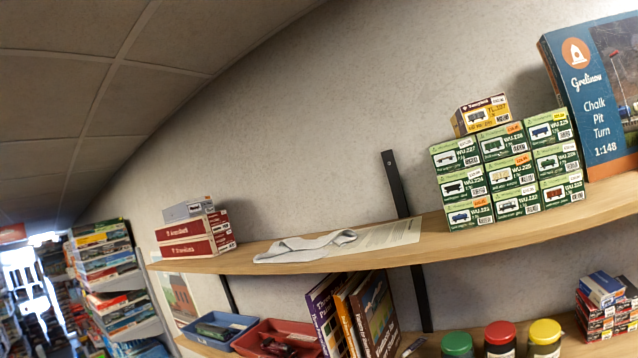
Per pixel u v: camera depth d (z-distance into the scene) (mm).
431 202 540
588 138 283
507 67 419
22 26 267
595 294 273
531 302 429
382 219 604
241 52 753
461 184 343
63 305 2471
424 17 490
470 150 331
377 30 550
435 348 485
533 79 394
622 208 176
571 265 378
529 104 407
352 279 517
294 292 776
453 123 429
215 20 561
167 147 1078
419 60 513
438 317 549
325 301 518
